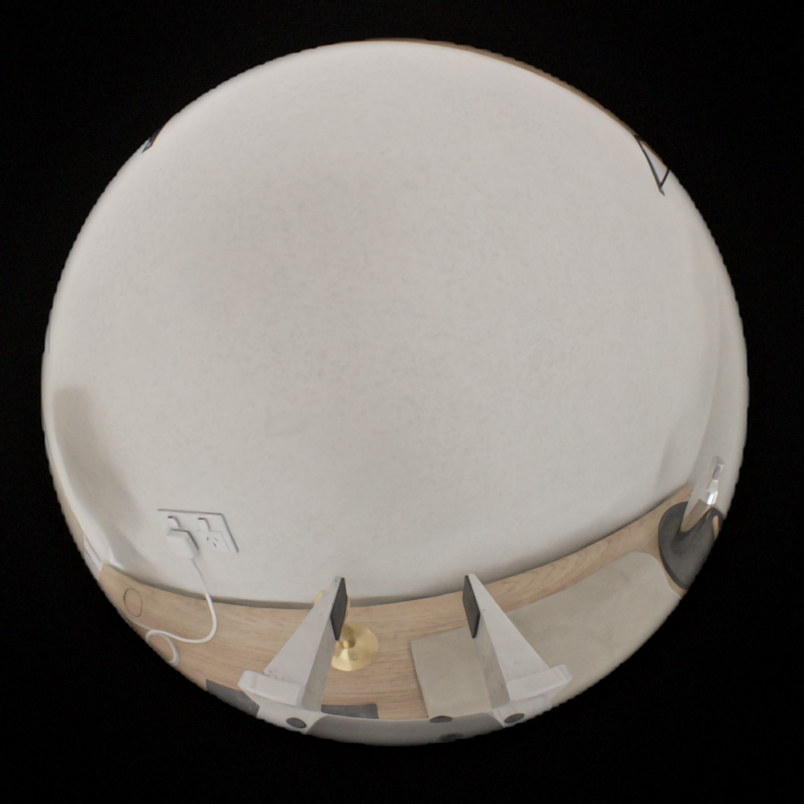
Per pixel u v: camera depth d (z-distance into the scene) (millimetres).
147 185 177
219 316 247
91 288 195
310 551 348
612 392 354
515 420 335
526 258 278
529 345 308
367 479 326
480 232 263
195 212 209
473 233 262
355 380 289
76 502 262
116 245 191
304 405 288
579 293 299
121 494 279
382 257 257
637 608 218
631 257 296
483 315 290
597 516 441
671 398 395
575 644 213
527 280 285
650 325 334
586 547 438
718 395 429
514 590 383
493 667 73
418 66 180
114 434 255
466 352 299
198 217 211
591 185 257
